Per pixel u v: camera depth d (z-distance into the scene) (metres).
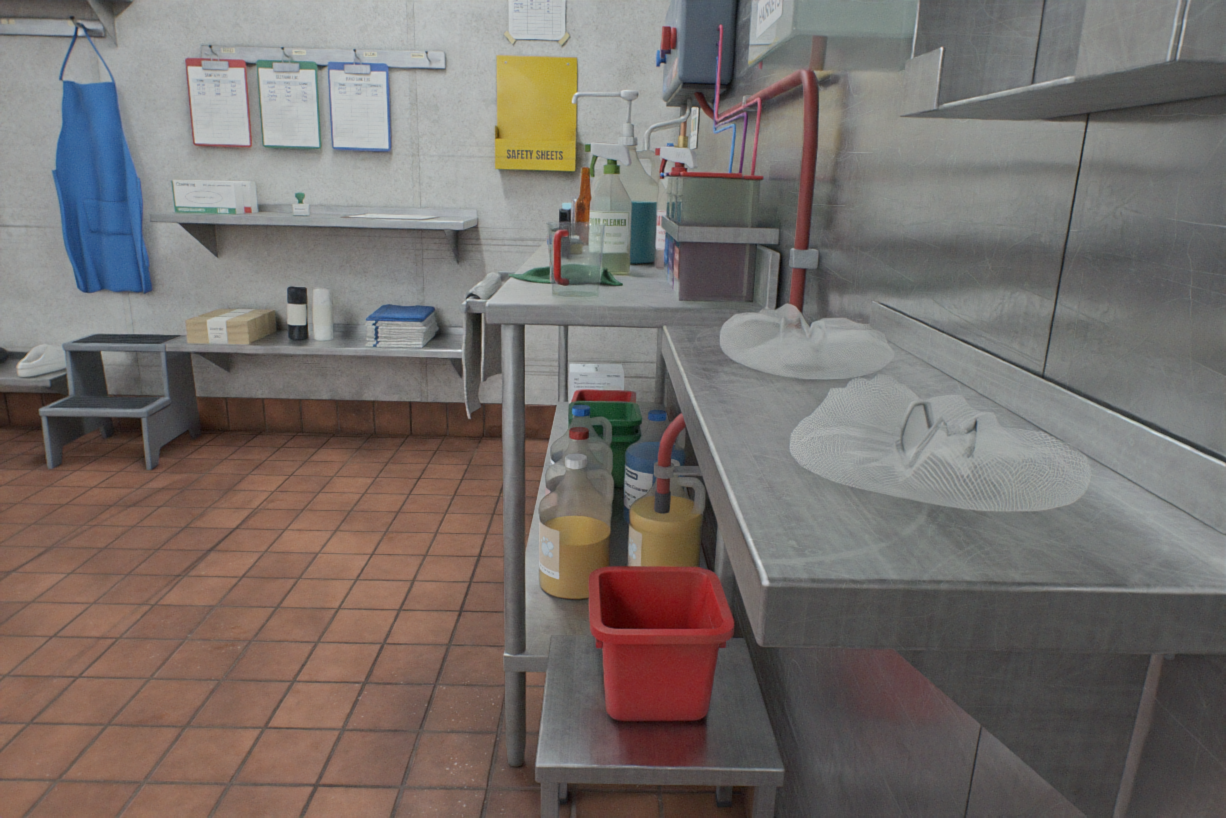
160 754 1.569
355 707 1.724
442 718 1.697
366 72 3.088
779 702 1.242
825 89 1.063
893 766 0.769
